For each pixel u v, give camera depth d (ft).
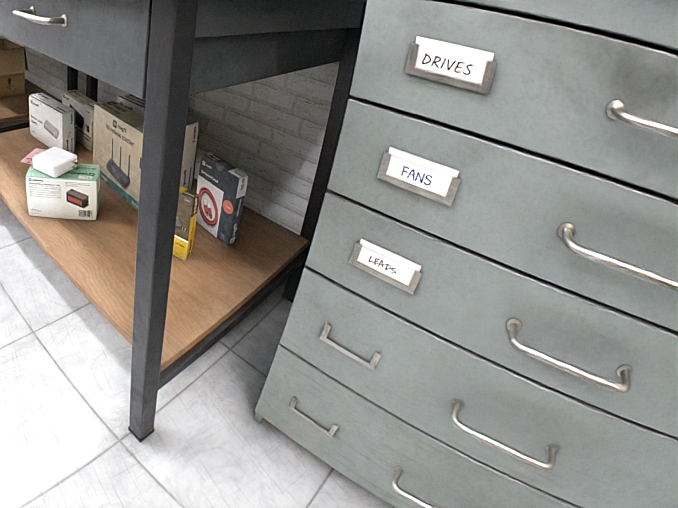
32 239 3.335
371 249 1.290
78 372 2.138
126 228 2.679
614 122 0.734
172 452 1.700
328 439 1.494
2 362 2.104
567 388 0.791
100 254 2.385
